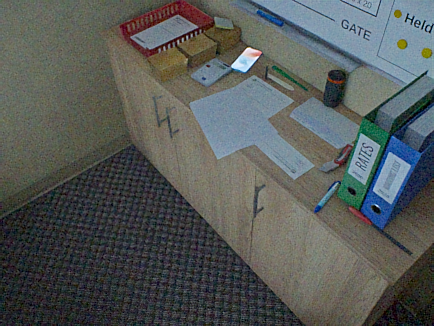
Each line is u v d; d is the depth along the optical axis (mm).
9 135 1937
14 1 1611
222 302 1830
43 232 2105
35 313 1826
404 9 1108
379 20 1185
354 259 1145
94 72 2043
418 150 979
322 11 1335
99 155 2391
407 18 1114
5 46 1688
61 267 1971
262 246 1624
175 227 2098
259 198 1430
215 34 1705
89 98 2114
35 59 1804
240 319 1777
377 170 1029
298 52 1539
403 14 1118
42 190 2262
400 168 963
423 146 990
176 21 1894
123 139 2444
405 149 923
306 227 1270
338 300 1342
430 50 1103
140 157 2428
